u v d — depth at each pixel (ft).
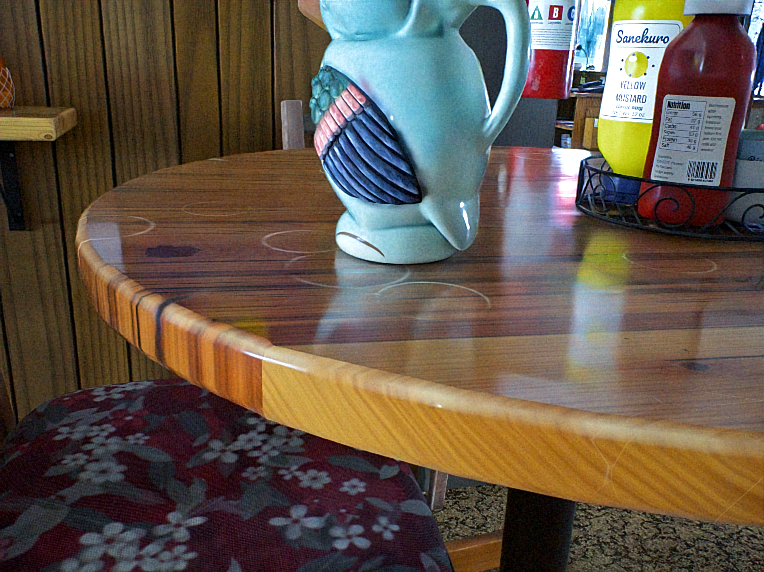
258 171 2.572
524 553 2.549
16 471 2.178
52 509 2.001
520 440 0.909
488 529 6.060
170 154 5.047
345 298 1.273
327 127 1.431
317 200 2.110
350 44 1.402
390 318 1.185
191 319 1.162
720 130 1.781
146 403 2.619
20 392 5.318
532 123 5.657
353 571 1.802
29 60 4.646
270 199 2.096
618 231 1.872
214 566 1.801
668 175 1.854
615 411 0.899
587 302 1.305
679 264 1.581
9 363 5.248
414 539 1.949
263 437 2.437
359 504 2.073
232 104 5.045
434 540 1.979
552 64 5.068
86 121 4.844
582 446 0.886
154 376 5.542
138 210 1.885
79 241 1.612
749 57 1.734
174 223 1.763
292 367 1.034
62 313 5.210
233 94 5.025
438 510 6.283
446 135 1.358
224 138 5.105
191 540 1.898
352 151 1.398
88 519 1.969
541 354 1.064
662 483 0.879
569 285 1.400
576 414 0.894
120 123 4.902
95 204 1.933
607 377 0.996
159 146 5.012
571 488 0.907
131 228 1.697
